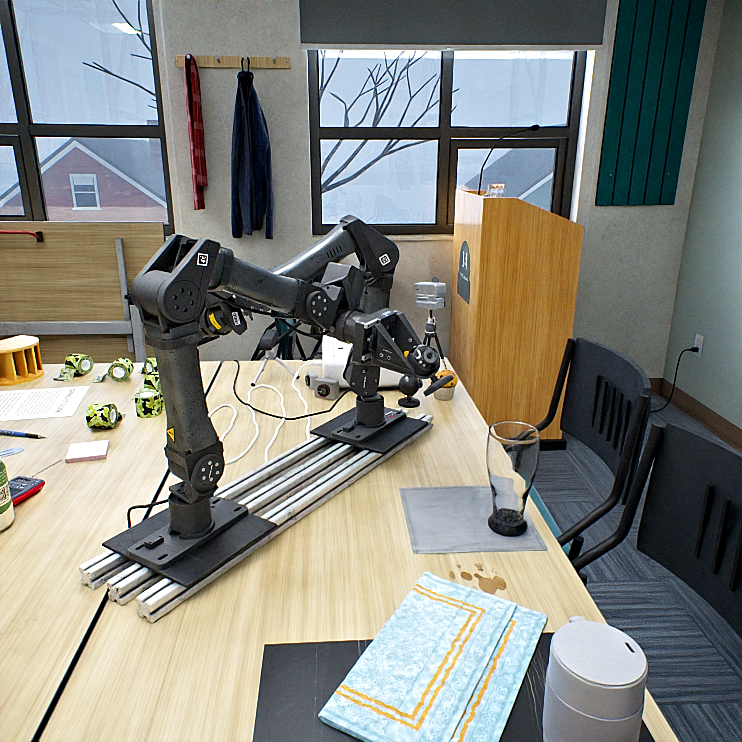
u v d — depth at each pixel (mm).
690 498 1177
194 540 989
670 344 3721
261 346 1739
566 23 3180
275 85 3199
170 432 967
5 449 1399
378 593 943
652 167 3415
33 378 1825
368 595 938
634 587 2142
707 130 3347
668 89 3301
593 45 3210
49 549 1051
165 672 803
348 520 1128
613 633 664
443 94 3347
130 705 757
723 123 3216
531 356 2977
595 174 3426
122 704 759
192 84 3097
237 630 871
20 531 1101
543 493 2723
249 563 1011
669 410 3601
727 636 1935
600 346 1679
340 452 1317
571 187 3532
